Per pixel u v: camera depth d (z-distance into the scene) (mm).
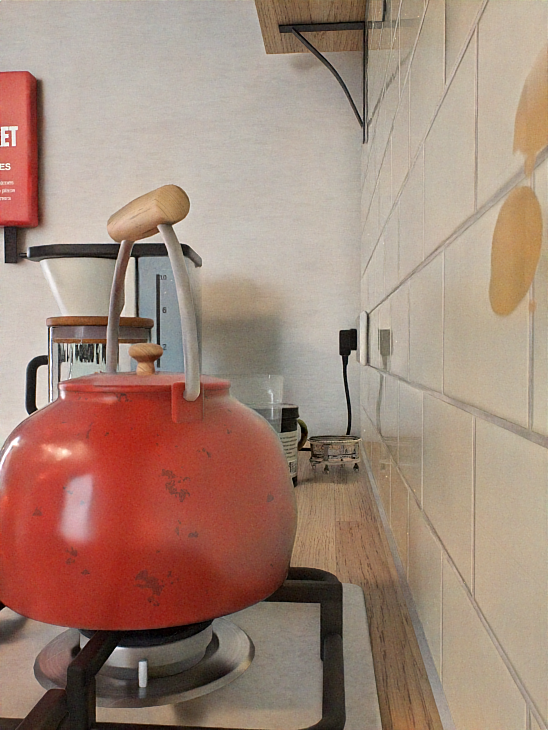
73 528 301
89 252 1008
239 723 310
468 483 278
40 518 307
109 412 327
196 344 325
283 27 1116
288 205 1299
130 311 1009
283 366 1307
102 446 310
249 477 329
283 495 350
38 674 354
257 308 1309
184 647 356
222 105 1305
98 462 307
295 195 1297
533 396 189
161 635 348
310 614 437
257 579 330
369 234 994
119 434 314
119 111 1323
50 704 246
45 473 312
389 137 656
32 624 422
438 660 355
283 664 368
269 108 1297
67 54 1329
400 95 553
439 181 353
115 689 334
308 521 696
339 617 368
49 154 1337
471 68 273
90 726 278
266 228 1303
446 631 331
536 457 186
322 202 1293
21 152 1299
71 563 300
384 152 717
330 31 1136
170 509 304
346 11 1069
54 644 386
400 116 552
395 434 591
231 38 1300
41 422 335
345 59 1283
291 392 1307
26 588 312
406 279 507
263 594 337
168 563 301
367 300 1046
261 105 1299
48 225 1341
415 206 453
